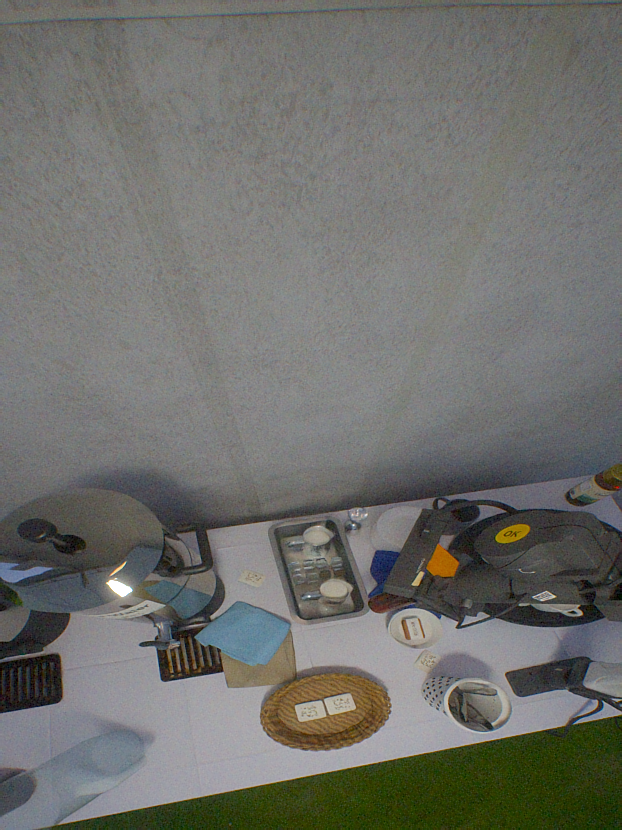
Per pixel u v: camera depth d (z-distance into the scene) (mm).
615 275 389
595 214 322
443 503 757
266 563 704
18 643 586
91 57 199
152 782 572
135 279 313
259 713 610
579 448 819
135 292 324
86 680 624
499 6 204
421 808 1213
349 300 369
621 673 428
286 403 507
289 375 456
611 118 257
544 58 224
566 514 199
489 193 292
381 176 272
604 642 661
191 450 577
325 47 208
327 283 347
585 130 262
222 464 638
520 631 665
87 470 588
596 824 1205
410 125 247
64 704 610
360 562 708
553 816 1211
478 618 673
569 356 505
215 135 236
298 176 263
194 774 577
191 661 627
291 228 295
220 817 1195
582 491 714
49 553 316
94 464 574
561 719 614
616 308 434
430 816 1206
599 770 1261
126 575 325
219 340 389
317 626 663
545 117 251
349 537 726
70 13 185
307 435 593
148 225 277
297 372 453
